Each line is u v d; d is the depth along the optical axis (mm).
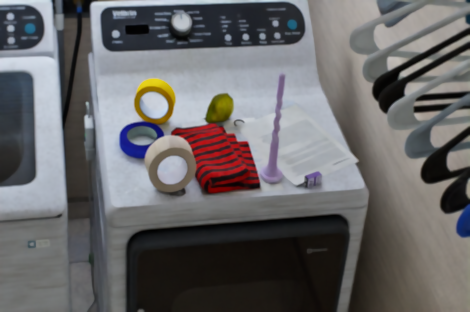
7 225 2116
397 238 2431
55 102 2361
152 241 2154
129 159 2278
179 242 2165
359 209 2279
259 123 2443
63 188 2161
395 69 1080
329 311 2415
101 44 2523
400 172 2386
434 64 1061
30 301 2264
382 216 2536
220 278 2263
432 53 1077
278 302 2845
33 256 2185
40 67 2453
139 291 2231
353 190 2255
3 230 2123
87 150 2537
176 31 2552
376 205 2579
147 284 2223
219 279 2265
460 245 2050
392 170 2442
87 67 3233
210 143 2302
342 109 2838
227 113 2400
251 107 2501
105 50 2518
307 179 2231
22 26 2518
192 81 2541
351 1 2701
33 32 2516
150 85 2339
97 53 2512
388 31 2418
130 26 2555
